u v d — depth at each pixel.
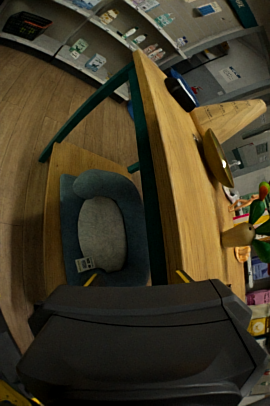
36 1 0.372
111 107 1.606
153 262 0.284
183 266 0.218
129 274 0.721
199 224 0.295
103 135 1.399
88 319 0.060
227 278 0.383
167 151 0.270
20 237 0.720
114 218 0.827
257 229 0.342
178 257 0.224
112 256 0.756
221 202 0.508
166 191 0.255
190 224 0.262
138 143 0.355
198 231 0.283
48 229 0.645
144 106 0.320
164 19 0.800
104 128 1.433
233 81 2.037
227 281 0.379
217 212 0.429
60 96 1.103
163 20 0.817
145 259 0.809
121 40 0.991
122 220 0.875
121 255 0.803
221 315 0.056
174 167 0.273
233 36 0.940
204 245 0.291
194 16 0.796
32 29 0.654
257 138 2.594
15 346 0.386
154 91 0.331
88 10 0.668
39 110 0.935
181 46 1.218
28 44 0.726
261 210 0.352
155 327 0.055
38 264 0.757
